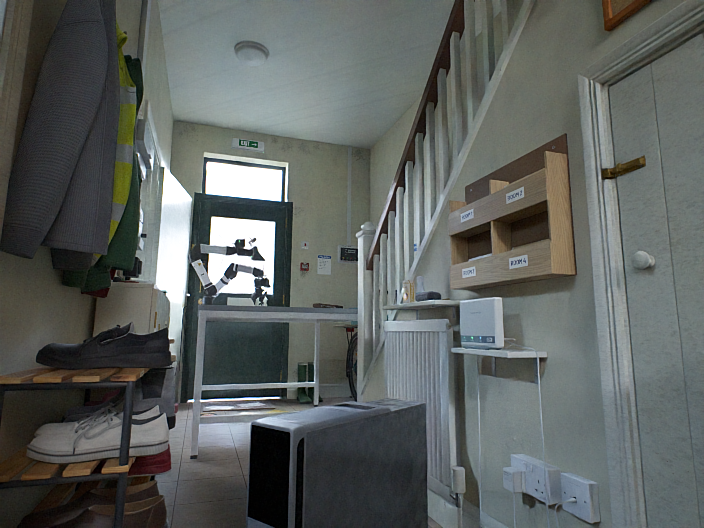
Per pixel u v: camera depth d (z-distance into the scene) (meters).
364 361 2.558
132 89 1.261
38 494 1.224
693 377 0.847
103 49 1.040
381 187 4.878
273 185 5.028
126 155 1.258
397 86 3.935
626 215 1.003
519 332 1.316
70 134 0.955
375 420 1.225
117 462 0.923
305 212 4.930
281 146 4.956
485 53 1.630
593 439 1.050
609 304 1.013
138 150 2.113
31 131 0.926
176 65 3.655
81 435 0.929
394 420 1.299
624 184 1.012
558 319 1.175
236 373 4.455
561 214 1.138
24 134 0.923
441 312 1.750
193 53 3.493
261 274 3.436
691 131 0.877
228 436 2.943
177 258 3.979
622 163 1.020
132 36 2.146
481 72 3.169
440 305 1.618
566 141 1.181
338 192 5.091
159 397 1.205
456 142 1.787
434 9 2.987
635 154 0.990
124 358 1.081
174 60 3.587
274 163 4.974
